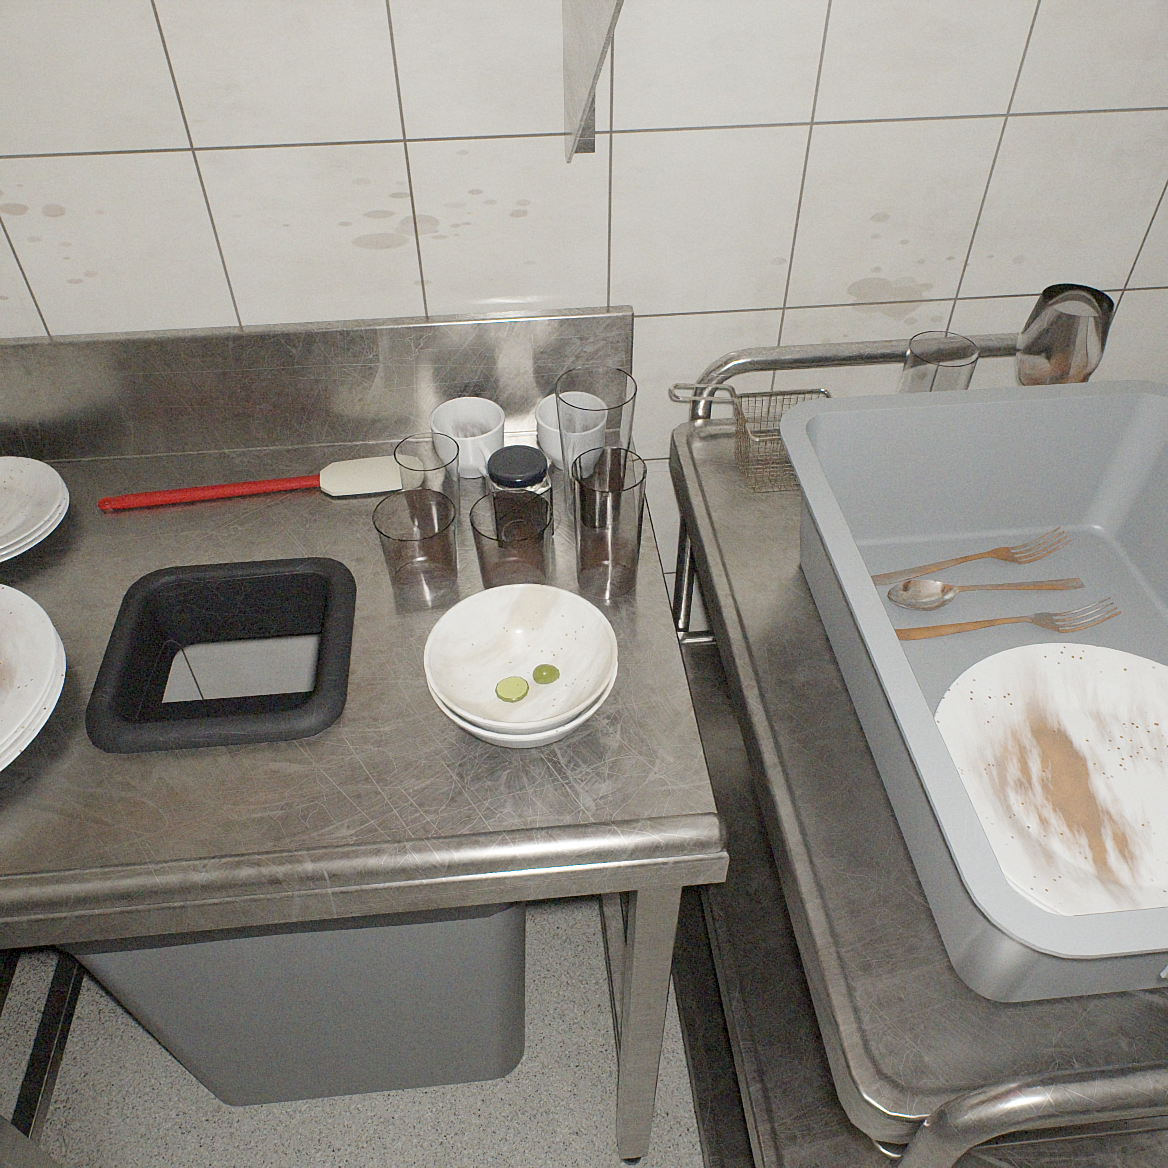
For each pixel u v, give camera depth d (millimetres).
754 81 952
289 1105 1460
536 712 840
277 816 801
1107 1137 921
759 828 1158
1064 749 775
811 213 1049
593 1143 1422
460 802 809
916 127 997
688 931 1439
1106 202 1073
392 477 1102
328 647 910
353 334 1066
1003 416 909
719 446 1106
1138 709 797
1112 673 814
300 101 925
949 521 978
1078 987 642
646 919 894
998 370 1212
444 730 862
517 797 813
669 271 1079
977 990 655
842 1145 917
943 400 902
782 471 1073
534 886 776
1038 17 937
